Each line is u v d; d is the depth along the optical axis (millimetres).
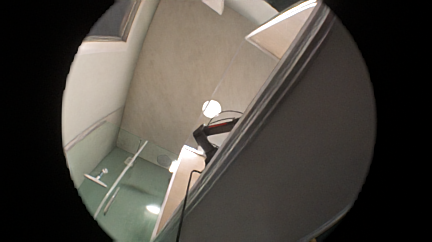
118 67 1517
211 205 513
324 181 464
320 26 229
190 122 2321
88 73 1086
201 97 2130
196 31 1732
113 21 1620
